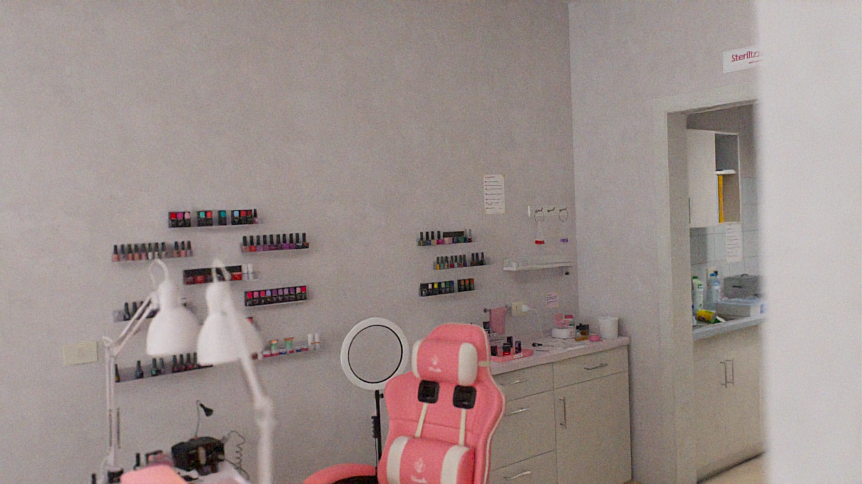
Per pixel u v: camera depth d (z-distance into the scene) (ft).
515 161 13.261
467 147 12.564
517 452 11.571
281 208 10.447
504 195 13.099
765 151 3.140
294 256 10.575
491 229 12.912
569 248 14.154
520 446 11.611
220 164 9.895
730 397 14.234
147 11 9.301
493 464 11.259
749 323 14.462
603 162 13.647
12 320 8.400
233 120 10.004
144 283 9.295
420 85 11.944
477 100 12.698
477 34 12.690
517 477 11.405
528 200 13.468
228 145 9.962
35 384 8.547
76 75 8.799
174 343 6.704
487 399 8.594
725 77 11.626
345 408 11.108
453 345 8.795
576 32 13.977
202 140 9.743
